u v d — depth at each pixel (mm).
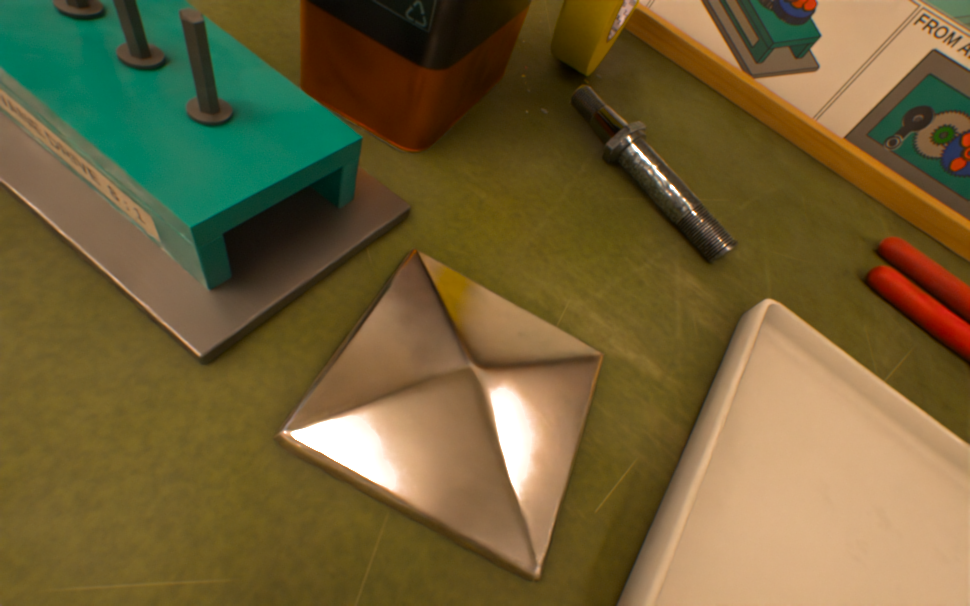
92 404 113
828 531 158
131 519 104
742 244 240
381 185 174
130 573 99
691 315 199
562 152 233
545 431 137
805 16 319
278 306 138
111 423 112
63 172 136
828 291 242
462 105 212
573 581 126
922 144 318
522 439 131
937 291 268
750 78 327
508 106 240
